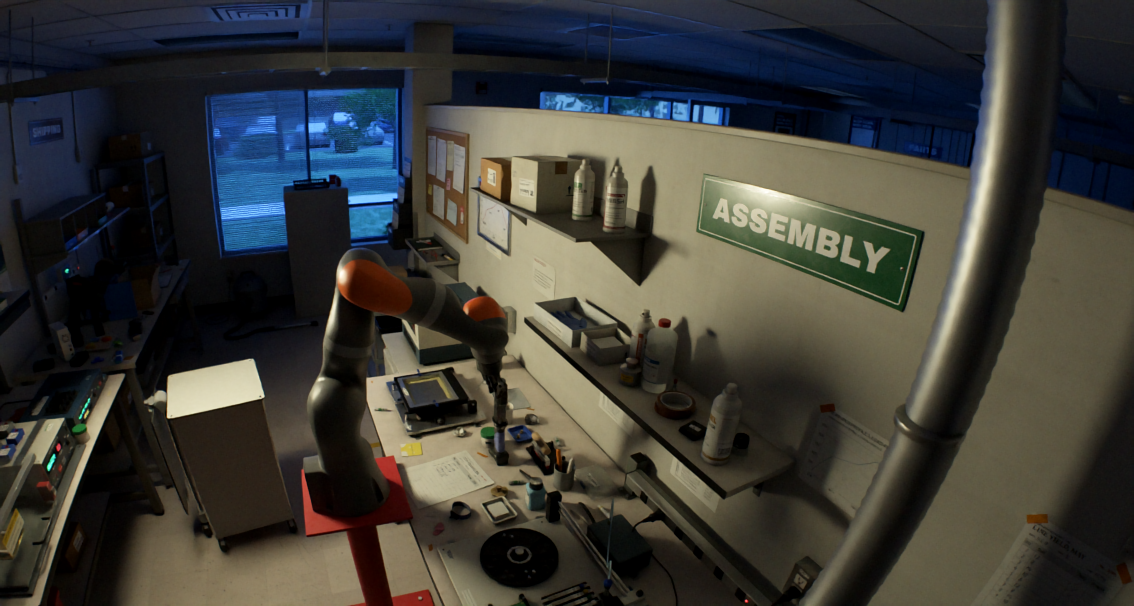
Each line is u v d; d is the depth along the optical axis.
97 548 1.891
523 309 2.472
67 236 2.498
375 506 1.528
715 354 1.352
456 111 3.030
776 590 1.193
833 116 7.318
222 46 3.962
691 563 1.412
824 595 0.714
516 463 1.849
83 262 3.155
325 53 2.206
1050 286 0.607
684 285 1.435
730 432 1.083
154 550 2.147
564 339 1.692
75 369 2.134
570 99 6.009
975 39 1.910
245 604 1.975
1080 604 0.518
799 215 1.052
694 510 1.489
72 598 1.556
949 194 0.750
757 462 1.124
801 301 1.081
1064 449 0.587
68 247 2.401
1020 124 0.437
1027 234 0.471
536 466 1.839
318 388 1.405
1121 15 0.939
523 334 2.510
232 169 4.677
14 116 2.078
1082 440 0.559
